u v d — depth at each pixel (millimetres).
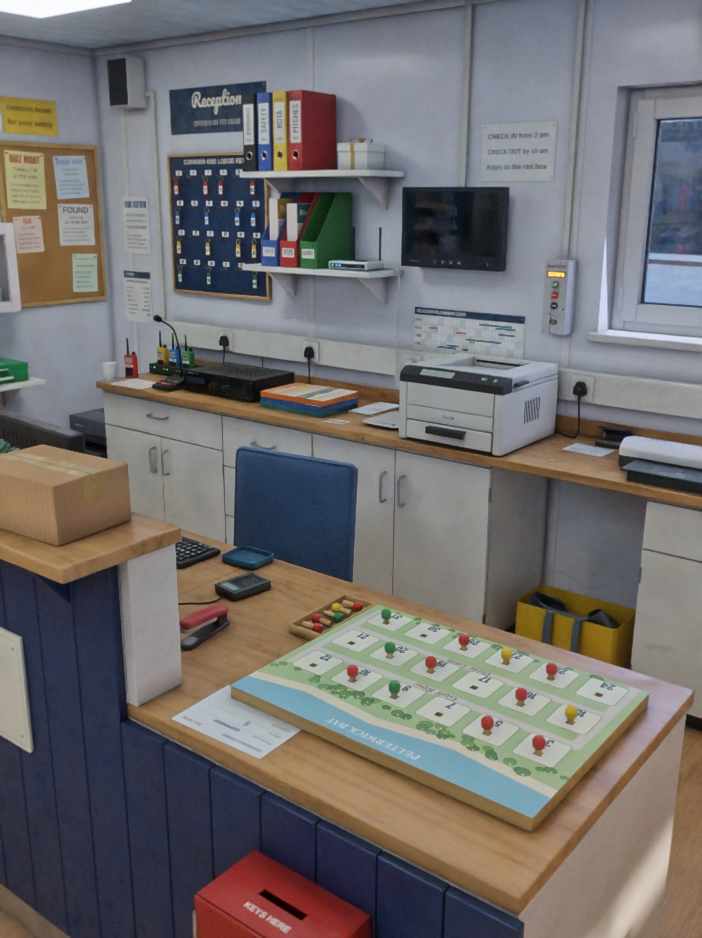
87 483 1617
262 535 2870
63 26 4003
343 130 3810
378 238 3820
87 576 1668
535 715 1628
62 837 1938
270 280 4222
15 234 4449
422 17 3481
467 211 3441
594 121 3169
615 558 3477
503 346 3569
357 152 3573
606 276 3300
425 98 3547
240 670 1832
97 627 1684
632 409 3310
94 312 4899
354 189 3840
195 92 4262
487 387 3091
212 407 3925
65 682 1795
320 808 1445
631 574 3451
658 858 1772
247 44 4020
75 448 1962
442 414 3226
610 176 3178
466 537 3302
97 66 4633
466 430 3176
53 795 1922
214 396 4070
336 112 3812
